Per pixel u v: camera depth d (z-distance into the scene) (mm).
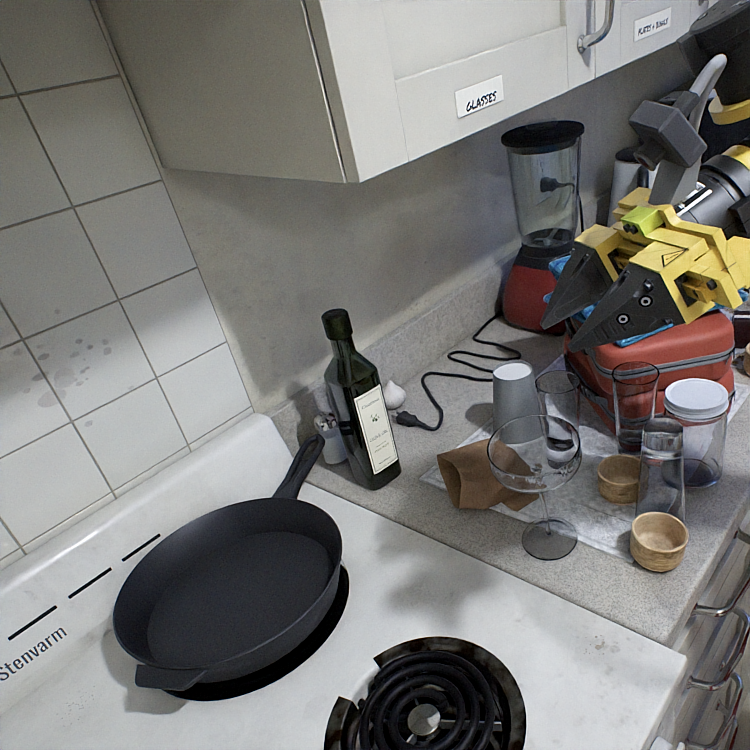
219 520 881
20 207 698
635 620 723
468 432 1060
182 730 695
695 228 404
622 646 699
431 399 1151
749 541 941
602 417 1008
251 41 608
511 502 895
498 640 725
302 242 987
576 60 851
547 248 1233
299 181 958
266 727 682
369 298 1124
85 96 720
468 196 1267
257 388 988
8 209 691
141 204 789
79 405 790
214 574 845
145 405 852
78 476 810
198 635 767
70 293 753
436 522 894
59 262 737
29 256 715
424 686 720
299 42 574
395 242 1141
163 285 832
